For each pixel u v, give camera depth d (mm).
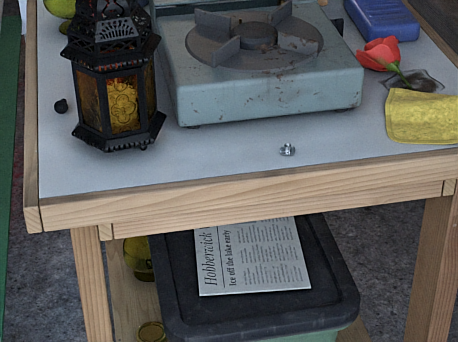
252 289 1461
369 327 2010
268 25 1231
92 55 1026
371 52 1270
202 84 1123
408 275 2161
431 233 1322
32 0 1555
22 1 2905
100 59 1021
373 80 1283
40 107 1230
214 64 1152
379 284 2134
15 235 2320
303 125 1178
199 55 1185
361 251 2242
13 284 2155
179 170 1091
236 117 1158
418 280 1404
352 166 1092
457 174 1130
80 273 1168
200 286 1469
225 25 1243
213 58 1147
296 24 1267
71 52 1044
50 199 1042
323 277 1497
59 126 1186
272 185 1080
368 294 2105
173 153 1124
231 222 1168
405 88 1260
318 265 1524
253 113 1160
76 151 1132
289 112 1171
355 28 1436
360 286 2129
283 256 1532
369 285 2132
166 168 1095
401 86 1265
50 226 1050
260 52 1194
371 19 1386
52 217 1042
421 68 1313
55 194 1051
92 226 1125
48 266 2211
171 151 1128
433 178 1126
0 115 2404
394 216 2365
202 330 1383
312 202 1175
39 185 1068
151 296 1825
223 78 1134
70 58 1064
